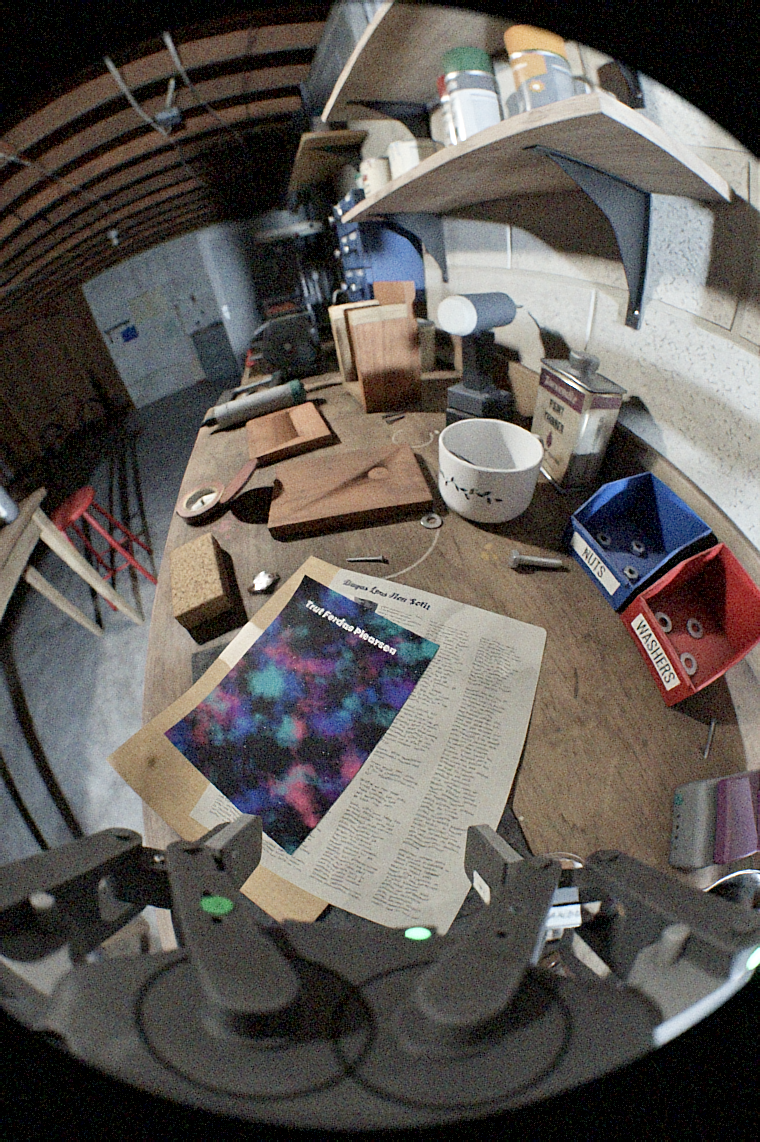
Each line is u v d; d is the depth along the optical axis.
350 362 0.606
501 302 0.335
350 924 0.141
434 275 0.608
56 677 1.317
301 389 0.615
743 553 0.185
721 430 0.187
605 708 0.213
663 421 0.262
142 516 2.118
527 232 0.295
